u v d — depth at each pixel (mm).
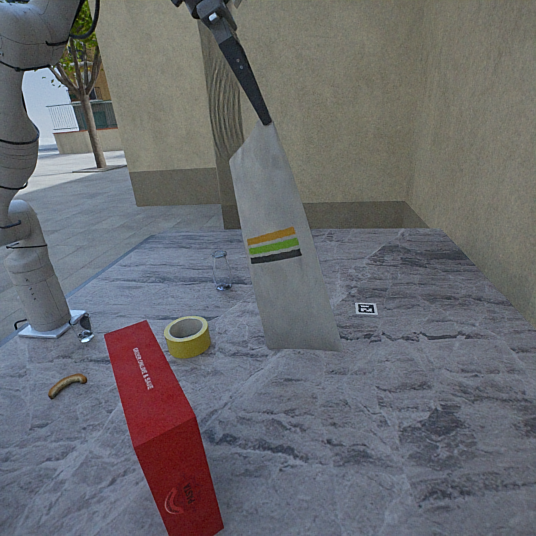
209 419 566
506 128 1056
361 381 625
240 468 483
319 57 2076
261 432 537
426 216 1899
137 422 316
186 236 1475
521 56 967
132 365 393
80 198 6099
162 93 4355
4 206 656
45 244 782
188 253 1285
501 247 1092
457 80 1440
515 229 1011
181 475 337
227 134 2365
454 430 517
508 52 1036
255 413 573
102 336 810
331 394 601
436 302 859
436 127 1717
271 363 687
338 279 1011
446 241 1239
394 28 1956
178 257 1253
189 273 1116
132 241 3613
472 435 506
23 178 636
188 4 407
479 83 1236
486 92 1184
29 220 740
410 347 705
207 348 745
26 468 499
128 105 4480
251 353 720
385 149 2269
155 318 872
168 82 4285
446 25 1558
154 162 4794
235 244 1343
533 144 919
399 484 447
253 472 476
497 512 407
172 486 335
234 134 2358
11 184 628
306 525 409
